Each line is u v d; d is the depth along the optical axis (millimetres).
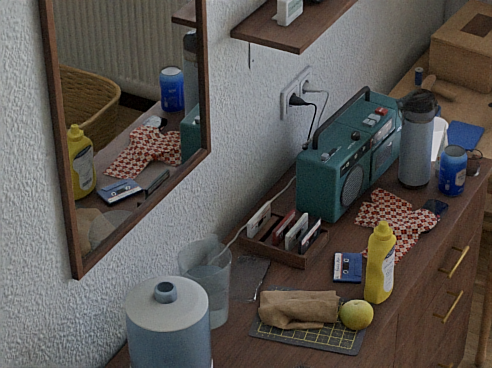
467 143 3242
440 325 3040
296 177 2804
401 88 3508
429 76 3432
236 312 2571
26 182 2028
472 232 3066
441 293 2948
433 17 3792
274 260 2715
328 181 2751
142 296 2250
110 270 2376
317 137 2770
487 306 3429
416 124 2811
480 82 3471
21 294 2108
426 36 3779
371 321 2539
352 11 3149
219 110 2612
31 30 1917
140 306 2227
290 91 2903
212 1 2442
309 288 2633
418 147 2847
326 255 2727
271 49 2763
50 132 2052
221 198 2747
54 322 2237
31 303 2146
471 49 3428
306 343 2483
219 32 2509
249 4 2597
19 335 2138
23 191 2027
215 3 2456
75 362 2350
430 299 2863
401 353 2763
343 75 3218
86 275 2297
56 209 2137
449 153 2852
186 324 2199
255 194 2914
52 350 2257
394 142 2974
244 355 2459
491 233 4129
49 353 2250
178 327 2193
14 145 1966
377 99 2969
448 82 3535
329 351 2464
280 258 2701
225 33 2534
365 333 2508
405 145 2861
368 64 3369
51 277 2184
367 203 2867
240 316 2560
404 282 2643
